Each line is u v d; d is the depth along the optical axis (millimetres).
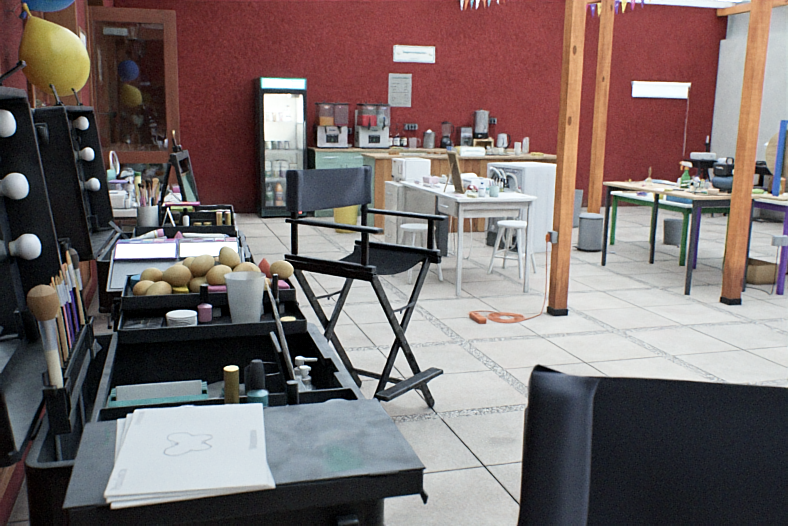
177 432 839
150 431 841
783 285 6072
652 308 5584
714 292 6142
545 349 4549
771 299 5932
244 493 736
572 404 688
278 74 10258
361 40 10480
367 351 4450
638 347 4620
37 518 923
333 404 948
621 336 4854
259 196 10109
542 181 7692
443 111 10994
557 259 5241
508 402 3691
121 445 810
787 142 6068
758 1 5324
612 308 5563
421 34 10695
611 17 7845
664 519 729
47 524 925
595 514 743
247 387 1360
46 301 978
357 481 766
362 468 778
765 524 707
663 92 11904
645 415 723
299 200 3231
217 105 10115
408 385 3288
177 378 1509
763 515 706
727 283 5723
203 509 729
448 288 6117
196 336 1415
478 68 11019
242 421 872
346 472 768
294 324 1461
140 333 1386
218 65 10025
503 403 3677
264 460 775
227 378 1022
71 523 697
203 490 716
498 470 2978
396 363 4245
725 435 711
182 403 1042
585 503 734
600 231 7889
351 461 793
